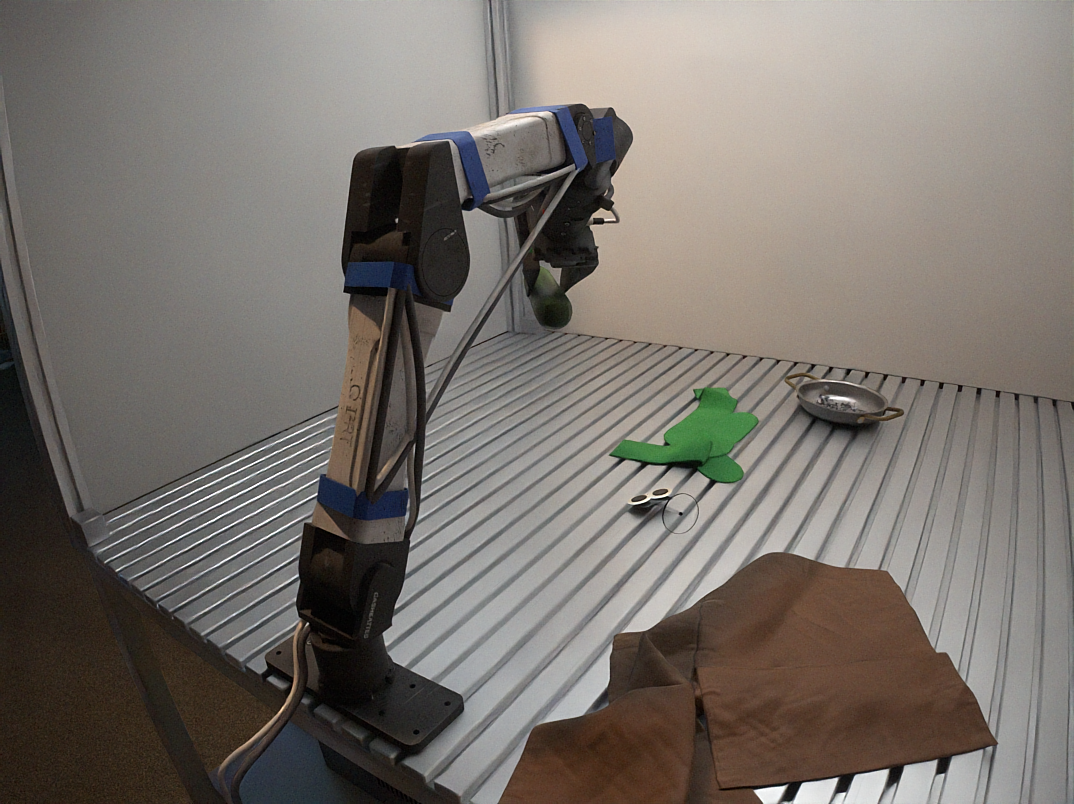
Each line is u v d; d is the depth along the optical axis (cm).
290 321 119.2
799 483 94.4
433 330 59.2
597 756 51.1
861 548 77.1
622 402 124.9
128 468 97.7
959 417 107.4
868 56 111.0
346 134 122.2
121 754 142.3
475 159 60.3
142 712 156.2
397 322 54.3
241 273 109.6
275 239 114.0
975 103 103.6
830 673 57.3
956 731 49.9
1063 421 102.2
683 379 132.3
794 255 130.9
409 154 55.0
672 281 147.0
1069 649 57.6
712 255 140.3
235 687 166.6
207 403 107.9
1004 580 67.6
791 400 119.3
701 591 72.6
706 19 124.5
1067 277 103.7
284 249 115.8
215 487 101.8
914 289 120.1
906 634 62.2
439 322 59.5
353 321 58.2
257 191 109.4
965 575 69.6
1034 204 103.4
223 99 100.9
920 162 112.3
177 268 100.0
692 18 125.9
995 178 105.9
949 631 61.8
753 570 71.6
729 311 142.1
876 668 57.1
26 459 309.7
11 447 325.6
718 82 127.7
